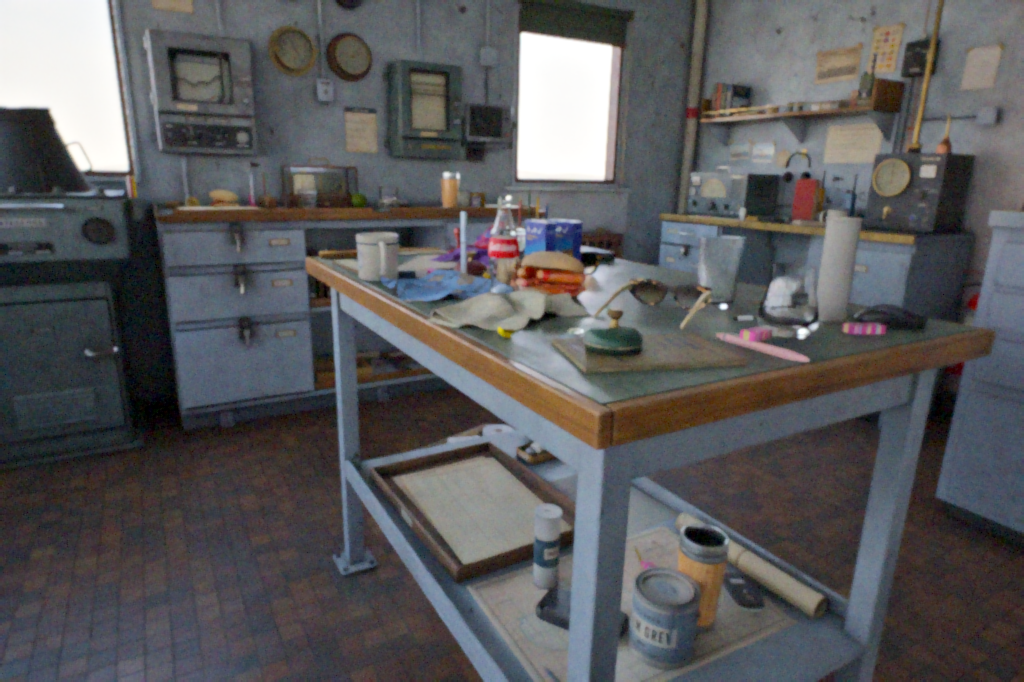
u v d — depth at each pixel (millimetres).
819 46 3351
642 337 760
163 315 2881
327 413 2865
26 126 2193
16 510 2006
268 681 1356
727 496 2191
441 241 2996
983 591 1708
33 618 1530
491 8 3308
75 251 2151
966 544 1930
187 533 1900
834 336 879
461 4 3224
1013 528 1910
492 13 3317
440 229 2995
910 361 834
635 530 1424
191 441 2541
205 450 2462
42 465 2311
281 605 1594
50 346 2266
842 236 937
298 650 1446
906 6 2960
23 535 1872
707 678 1007
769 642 1088
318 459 2406
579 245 1279
